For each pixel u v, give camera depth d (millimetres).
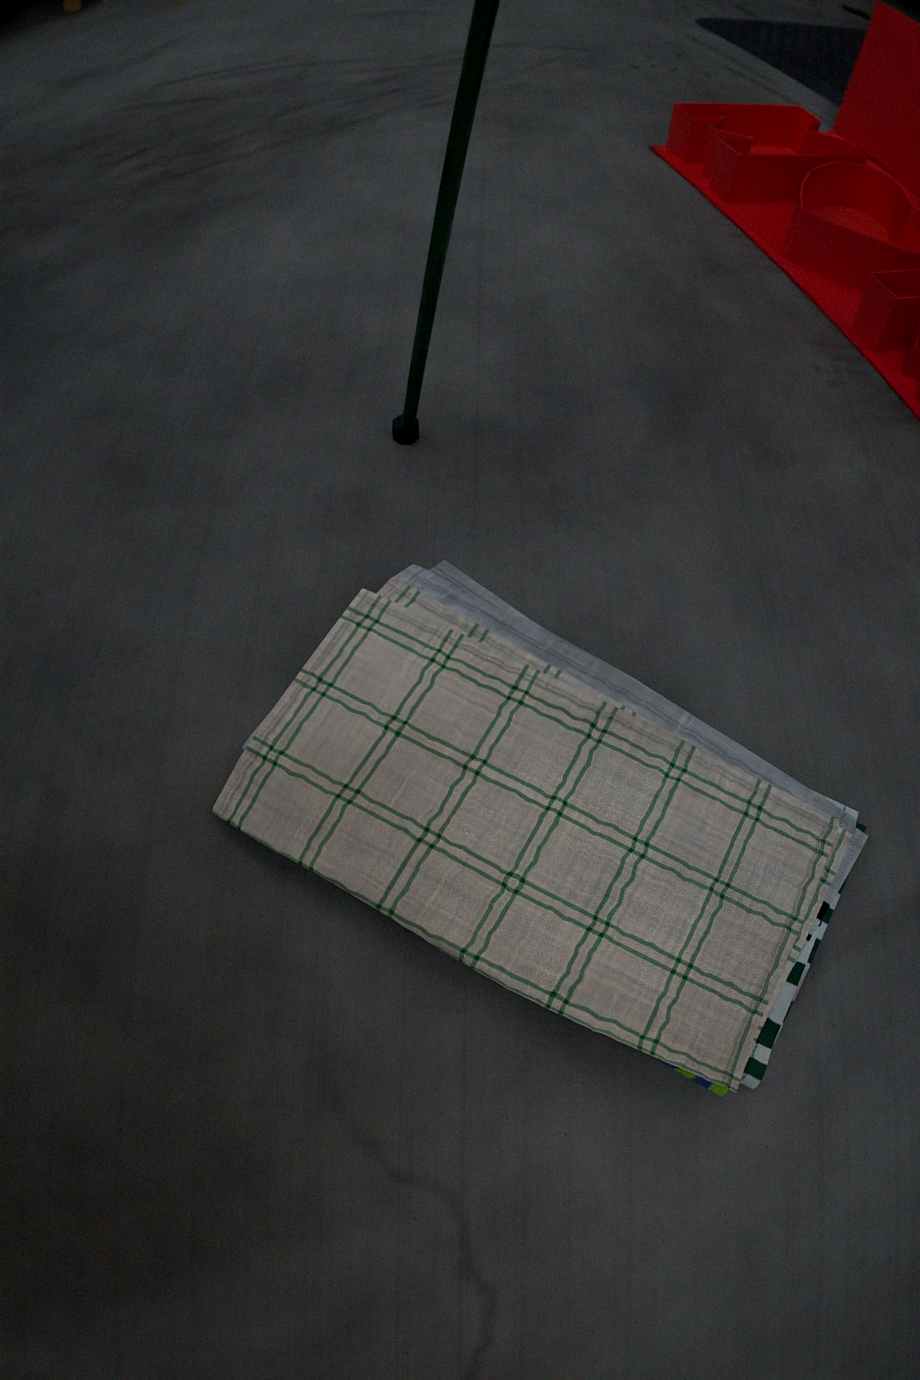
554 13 1025
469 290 636
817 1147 352
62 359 594
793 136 793
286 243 667
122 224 692
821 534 531
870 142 769
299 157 750
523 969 374
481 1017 384
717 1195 342
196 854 416
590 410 574
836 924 409
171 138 784
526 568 507
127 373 584
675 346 613
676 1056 348
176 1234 322
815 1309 309
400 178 727
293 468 539
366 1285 317
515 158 754
